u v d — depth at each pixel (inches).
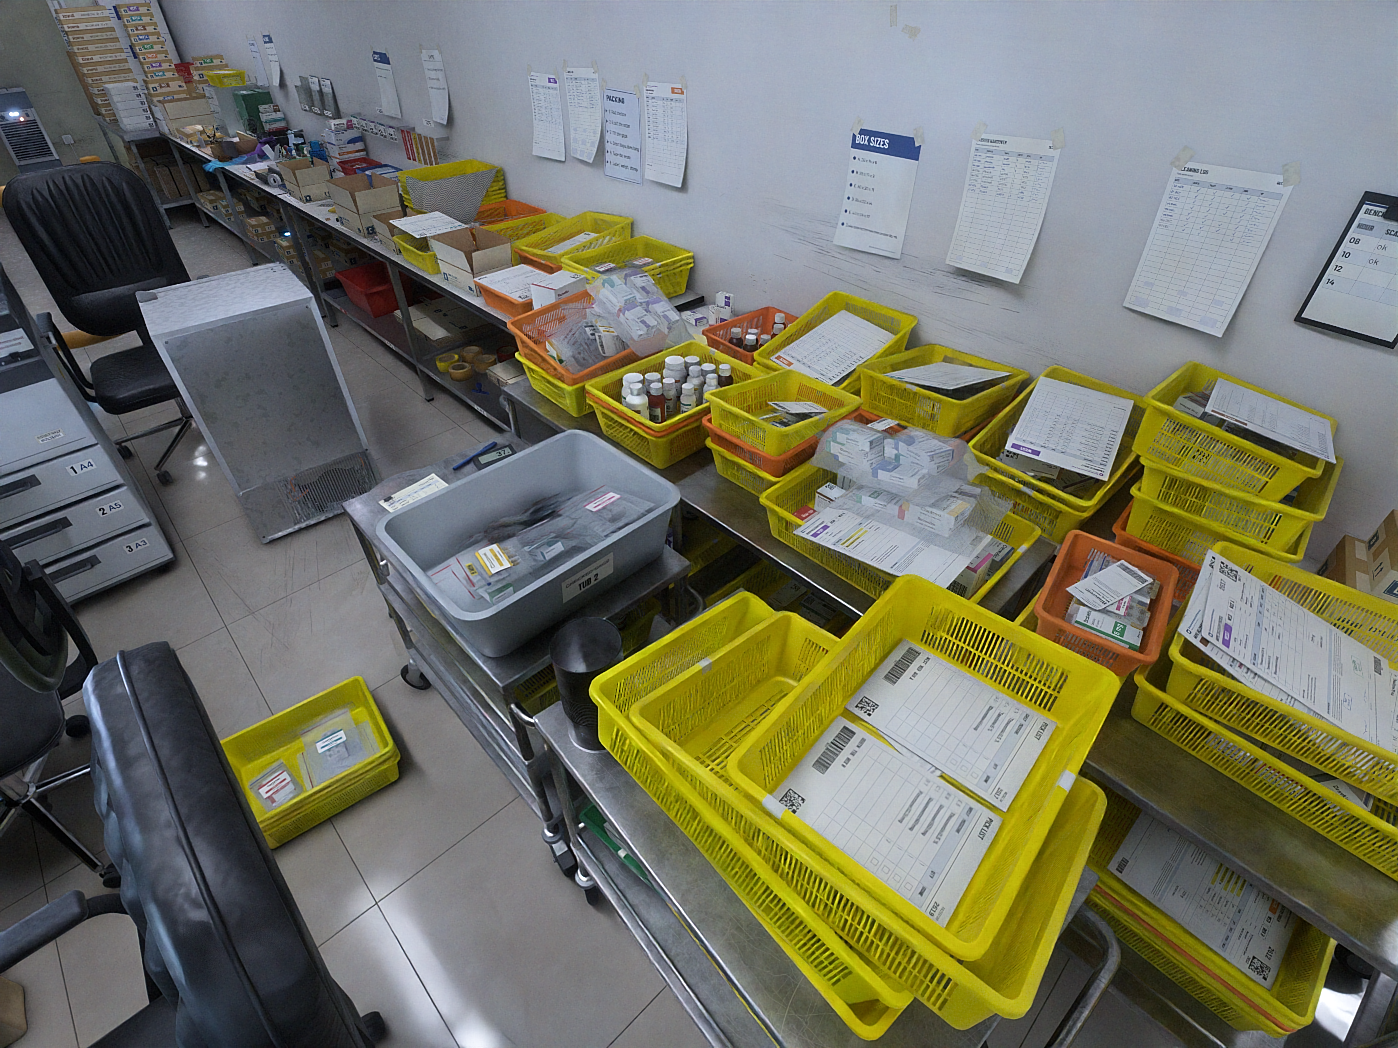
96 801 24.48
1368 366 48.11
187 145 187.24
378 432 123.21
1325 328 48.42
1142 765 39.62
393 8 122.17
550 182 111.54
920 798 29.02
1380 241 44.09
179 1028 20.22
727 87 77.98
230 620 87.68
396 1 120.37
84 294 106.89
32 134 255.76
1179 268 53.96
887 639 35.12
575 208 109.82
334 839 65.64
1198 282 53.28
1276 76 44.70
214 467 114.61
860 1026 26.55
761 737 27.74
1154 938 45.43
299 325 86.87
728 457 58.62
